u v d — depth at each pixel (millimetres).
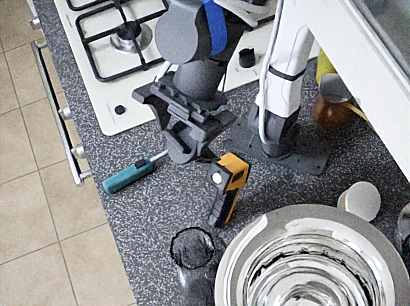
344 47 481
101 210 2161
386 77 429
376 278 761
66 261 2084
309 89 1197
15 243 2141
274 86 963
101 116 1218
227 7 607
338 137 1138
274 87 964
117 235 1097
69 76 1286
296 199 1088
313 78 1208
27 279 2070
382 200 1067
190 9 603
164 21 623
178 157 836
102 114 1220
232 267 779
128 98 1231
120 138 1196
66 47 1326
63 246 2112
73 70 1293
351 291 868
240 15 622
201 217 1094
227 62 703
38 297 2034
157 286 1043
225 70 711
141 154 1173
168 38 628
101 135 1205
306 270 898
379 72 437
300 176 1109
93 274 2049
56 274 2066
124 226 1104
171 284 1041
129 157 1173
